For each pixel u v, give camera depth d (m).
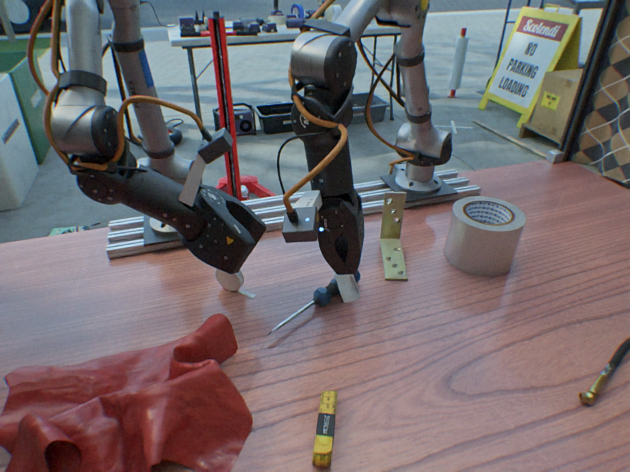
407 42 0.741
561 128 3.043
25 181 2.664
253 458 0.516
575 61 3.332
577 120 1.138
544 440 0.531
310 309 0.726
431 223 0.946
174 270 0.817
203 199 0.649
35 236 2.279
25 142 2.761
